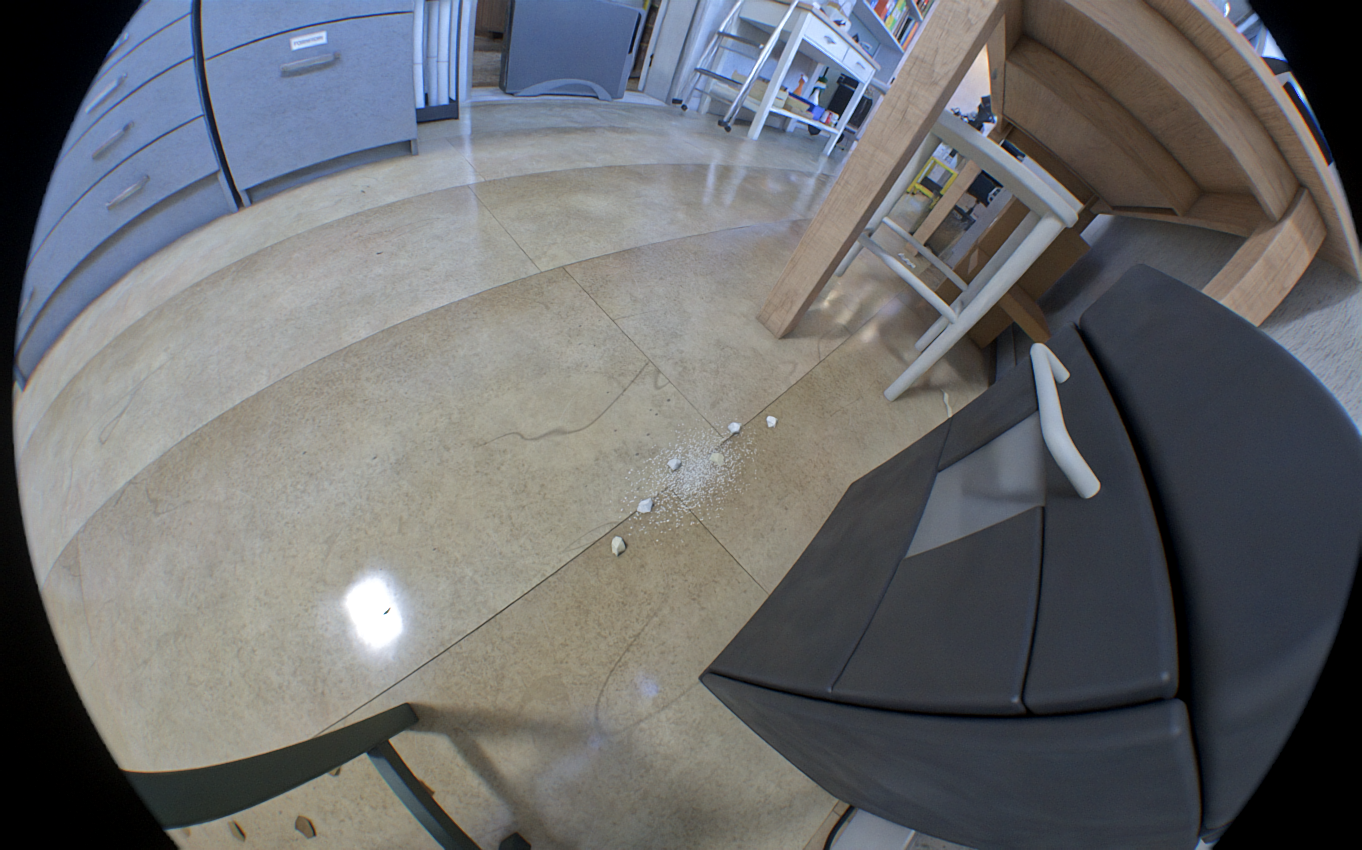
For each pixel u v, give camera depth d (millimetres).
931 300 501
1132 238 535
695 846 181
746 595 347
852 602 197
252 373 265
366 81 416
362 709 166
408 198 543
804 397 551
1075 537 87
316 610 192
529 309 476
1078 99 294
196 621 111
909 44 2321
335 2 233
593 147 925
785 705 155
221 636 123
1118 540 67
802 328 663
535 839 153
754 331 606
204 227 310
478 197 604
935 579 148
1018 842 58
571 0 900
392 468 295
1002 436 201
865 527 286
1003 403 226
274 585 181
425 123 785
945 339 506
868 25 2129
